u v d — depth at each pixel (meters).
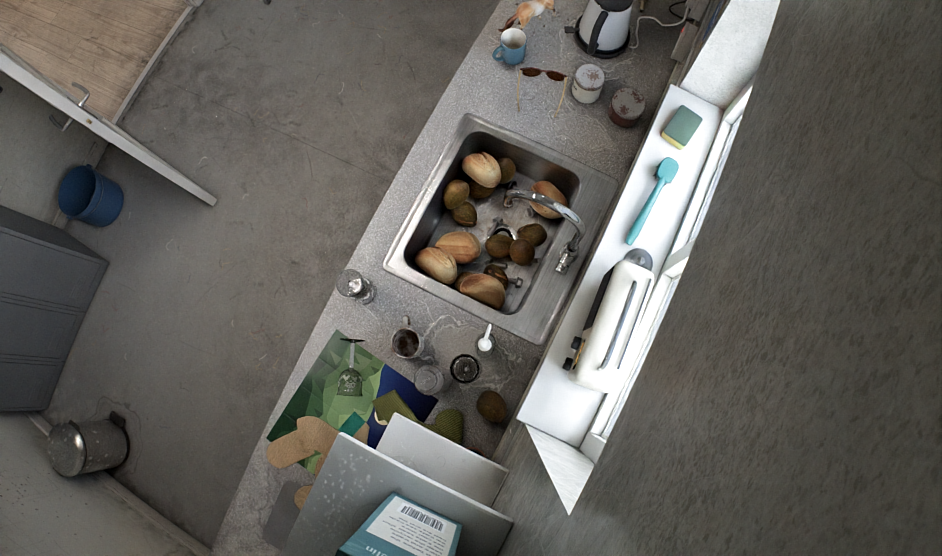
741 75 1.137
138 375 2.395
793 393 0.175
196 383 2.389
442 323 1.518
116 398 2.375
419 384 1.236
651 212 1.244
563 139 1.608
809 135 0.266
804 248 0.219
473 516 0.626
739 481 0.182
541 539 0.445
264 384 2.388
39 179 2.240
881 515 0.104
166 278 2.478
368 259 1.551
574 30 1.631
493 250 1.659
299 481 1.444
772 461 0.167
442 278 1.582
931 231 0.131
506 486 0.910
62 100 1.406
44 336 2.183
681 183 1.256
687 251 1.047
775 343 0.208
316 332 1.517
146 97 2.659
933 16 0.163
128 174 2.580
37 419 2.297
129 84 2.679
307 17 2.719
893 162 0.167
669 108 1.290
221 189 2.553
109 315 2.448
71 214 2.363
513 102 1.630
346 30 2.698
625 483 0.311
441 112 1.627
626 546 0.255
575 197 1.605
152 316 2.446
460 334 1.512
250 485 1.441
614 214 1.244
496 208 1.749
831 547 0.115
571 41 1.667
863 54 0.226
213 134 2.607
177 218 2.531
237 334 2.428
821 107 0.263
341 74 2.650
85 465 2.000
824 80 0.272
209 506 2.287
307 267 2.479
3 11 2.848
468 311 1.520
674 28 1.677
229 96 2.643
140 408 2.367
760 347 0.221
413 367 1.498
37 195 2.267
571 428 1.163
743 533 0.160
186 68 2.683
